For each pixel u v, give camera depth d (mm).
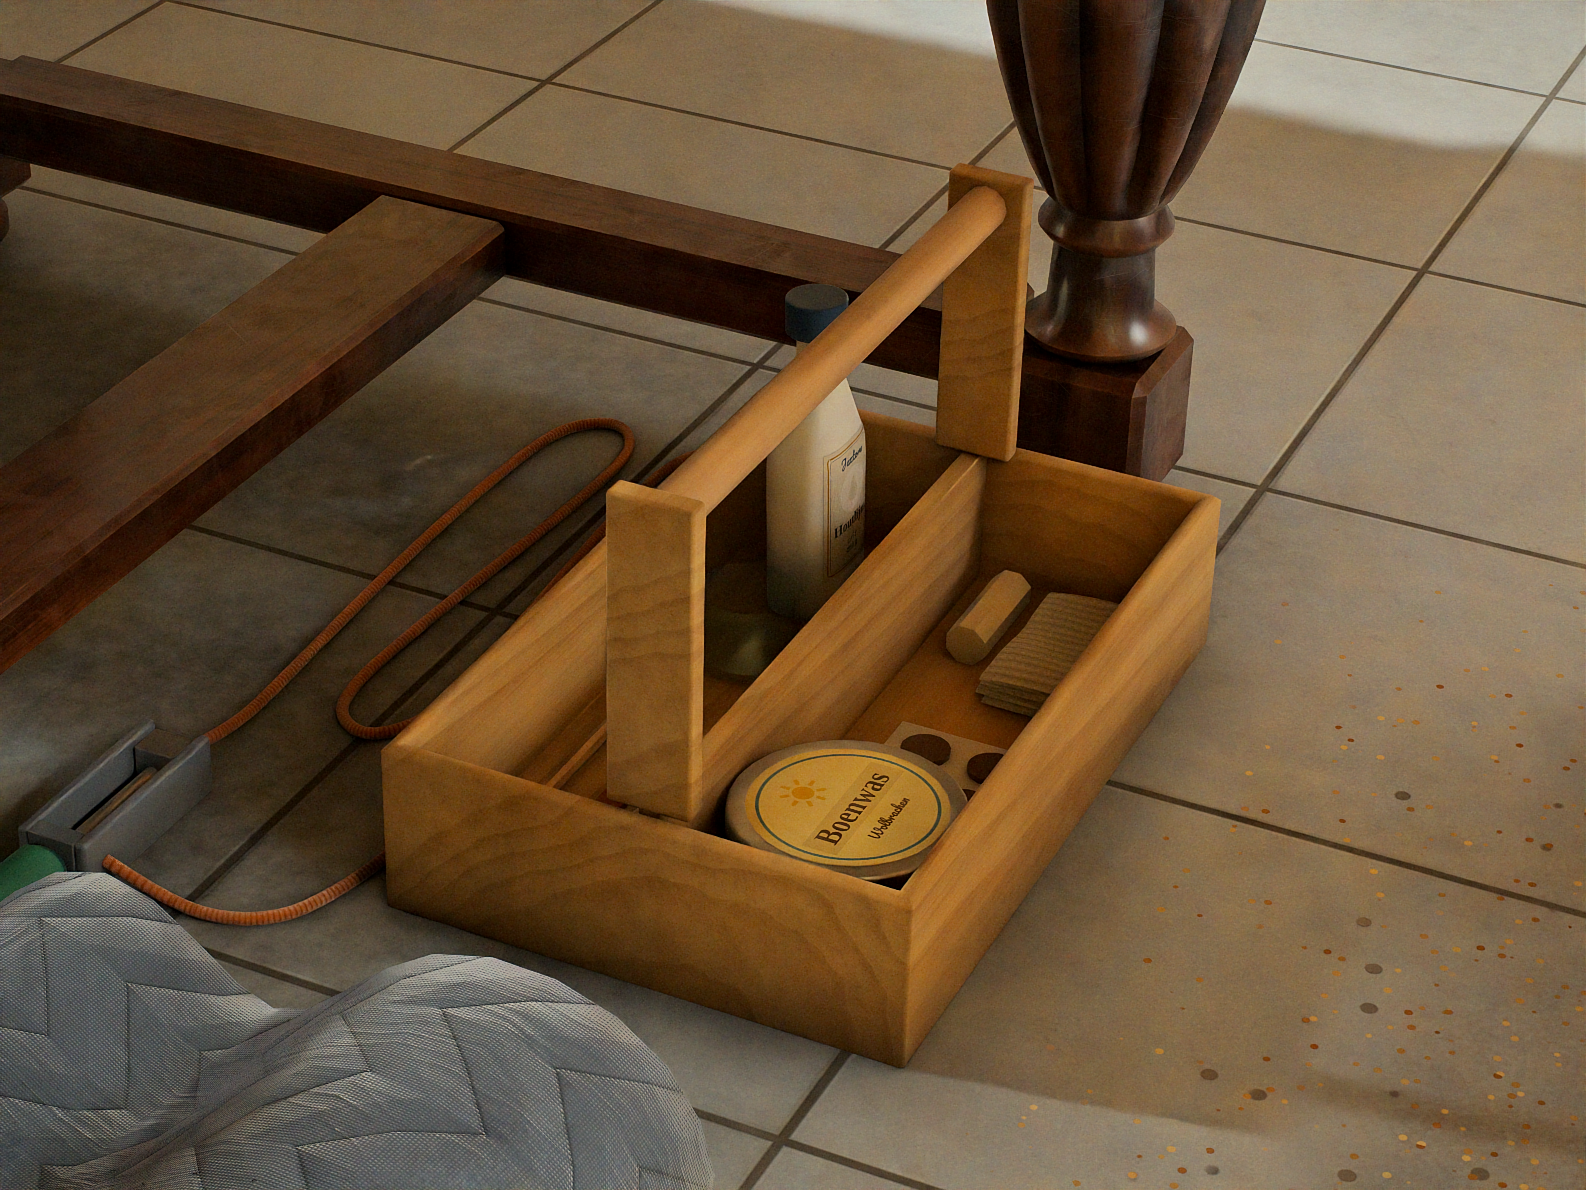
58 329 2012
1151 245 1724
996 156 2254
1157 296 2085
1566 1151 1423
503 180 1906
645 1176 1240
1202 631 1739
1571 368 2019
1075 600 1731
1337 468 1910
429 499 1855
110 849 1548
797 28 2431
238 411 1679
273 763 1639
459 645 1732
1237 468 1907
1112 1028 1484
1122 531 1732
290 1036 1293
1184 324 2054
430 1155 1189
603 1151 1228
